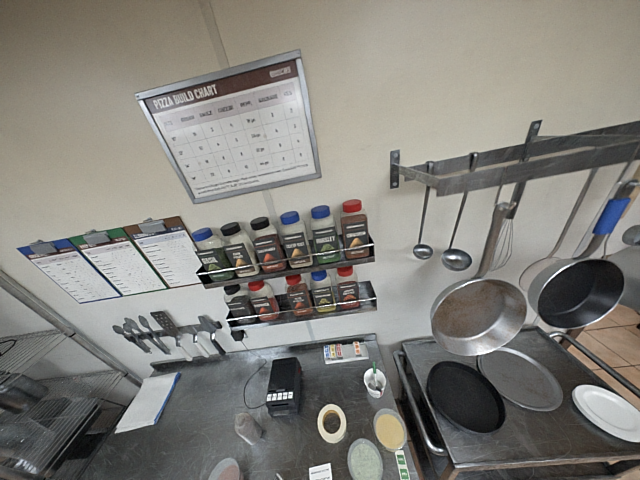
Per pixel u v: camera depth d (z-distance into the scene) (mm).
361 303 856
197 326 991
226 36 471
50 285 860
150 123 547
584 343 1639
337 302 888
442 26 468
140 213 697
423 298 938
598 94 541
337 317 998
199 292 895
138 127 563
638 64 510
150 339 1023
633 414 680
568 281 535
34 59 486
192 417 918
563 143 514
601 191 682
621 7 457
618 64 509
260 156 600
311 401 881
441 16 460
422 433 741
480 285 559
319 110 550
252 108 538
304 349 1102
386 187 663
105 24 458
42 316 898
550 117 567
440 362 912
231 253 686
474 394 817
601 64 509
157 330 1019
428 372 934
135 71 501
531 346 945
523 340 974
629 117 570
